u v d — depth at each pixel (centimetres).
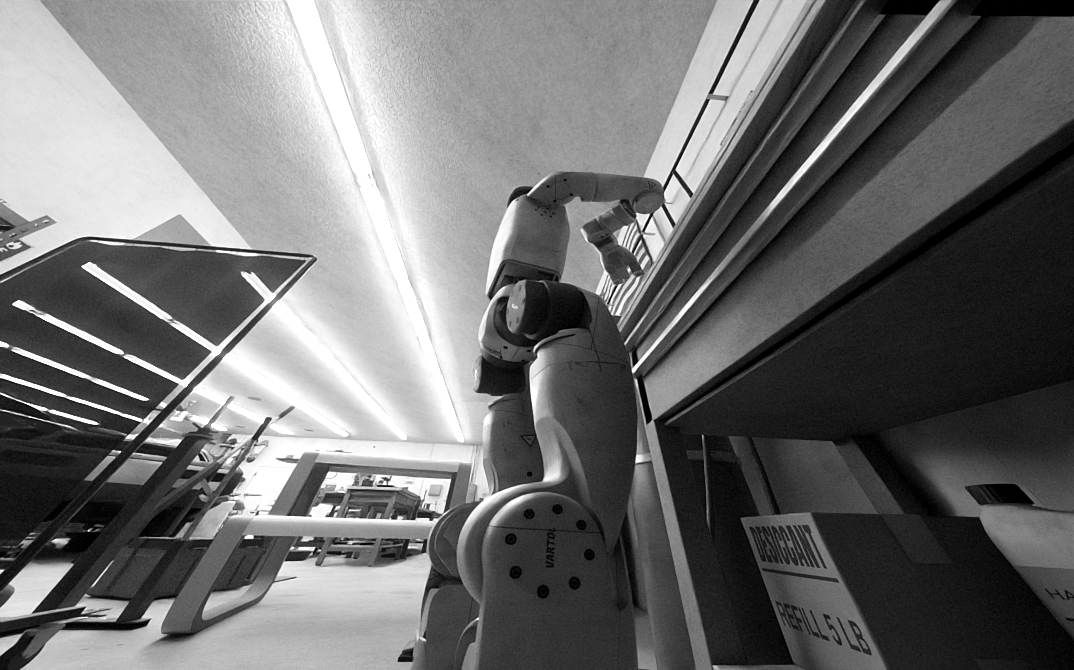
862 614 33.8
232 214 275.6
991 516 35.7
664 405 61.5
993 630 33.1
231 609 125.9
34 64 165.8
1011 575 36.6
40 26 166.3
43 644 78.1
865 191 28.7
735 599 60.9
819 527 39.5
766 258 39.7
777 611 44.8
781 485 90.3
